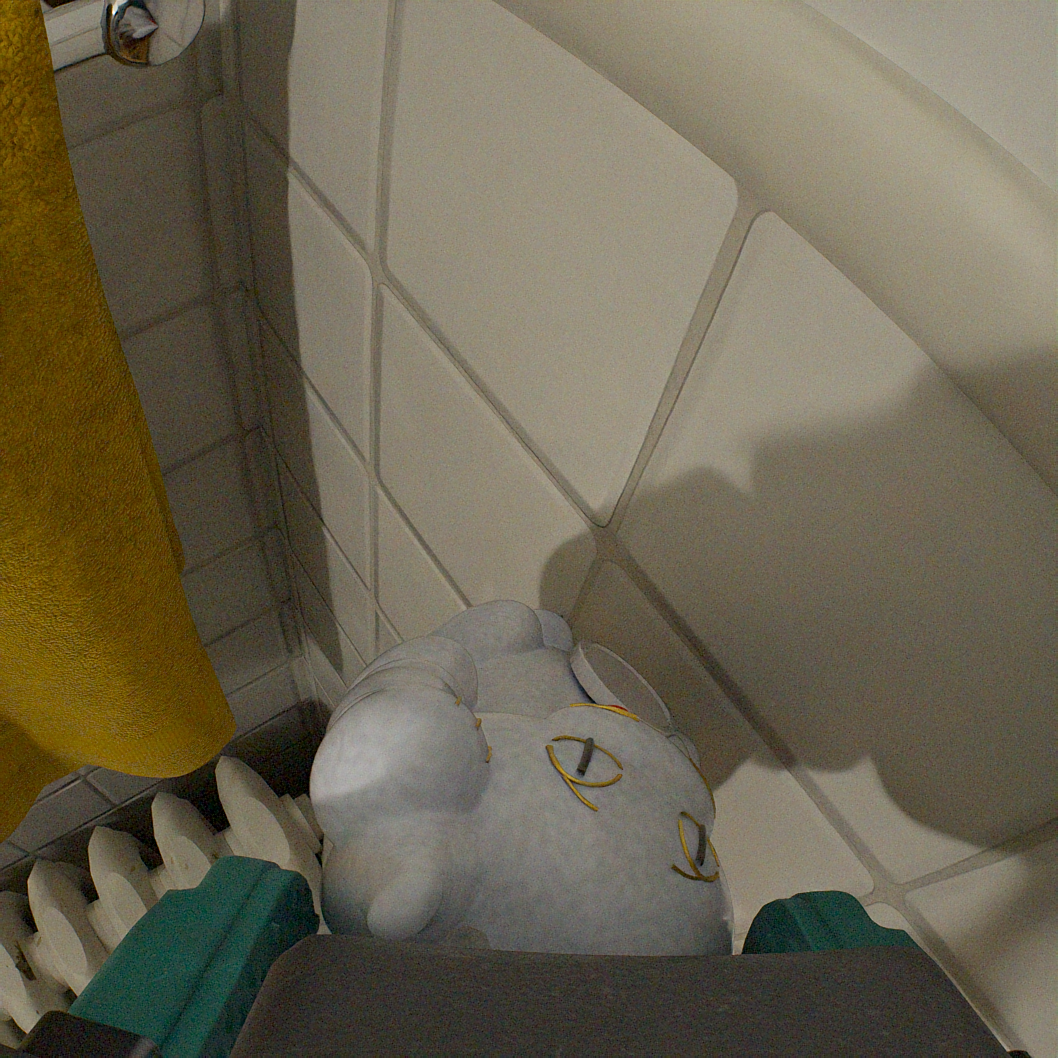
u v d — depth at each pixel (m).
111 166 0.285
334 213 0.256
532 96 0.154
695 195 0.134
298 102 0.241
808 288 0.124
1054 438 0.092
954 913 0.157
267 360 0.397
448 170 0.192
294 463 0.440
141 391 0.390
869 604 0.144
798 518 0.150
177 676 0.392
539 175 0.165
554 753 0.106
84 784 0.659
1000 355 0.094
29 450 0.235
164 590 0.351
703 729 0.213
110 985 0.063
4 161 0.172
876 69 0.091
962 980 0.163
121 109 0.268
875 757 0.160
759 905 0.232
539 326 0.192
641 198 0.145
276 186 0.288
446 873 0.082
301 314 0.325
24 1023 0.487
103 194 0.292
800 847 0.199
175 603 0.366
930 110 0.088
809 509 0.147
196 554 0.525
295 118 0.248
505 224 0.183
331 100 0.223
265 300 0.358
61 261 0.209
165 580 0.349
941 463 0.118
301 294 0.315
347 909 0.088
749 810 0.212
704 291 0.144
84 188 0.284
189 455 0.450
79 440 0.256
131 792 0.734
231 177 0.327
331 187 0.249
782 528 0.155
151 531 0.321
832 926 0.088
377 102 0.203
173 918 0.078
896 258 0.100
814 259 0.121
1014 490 0.108
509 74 0.156
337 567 0.463
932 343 0.102
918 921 0.169
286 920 0.091
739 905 0.243
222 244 0.355
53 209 0.194
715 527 0.172
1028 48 0.076
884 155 0.094
